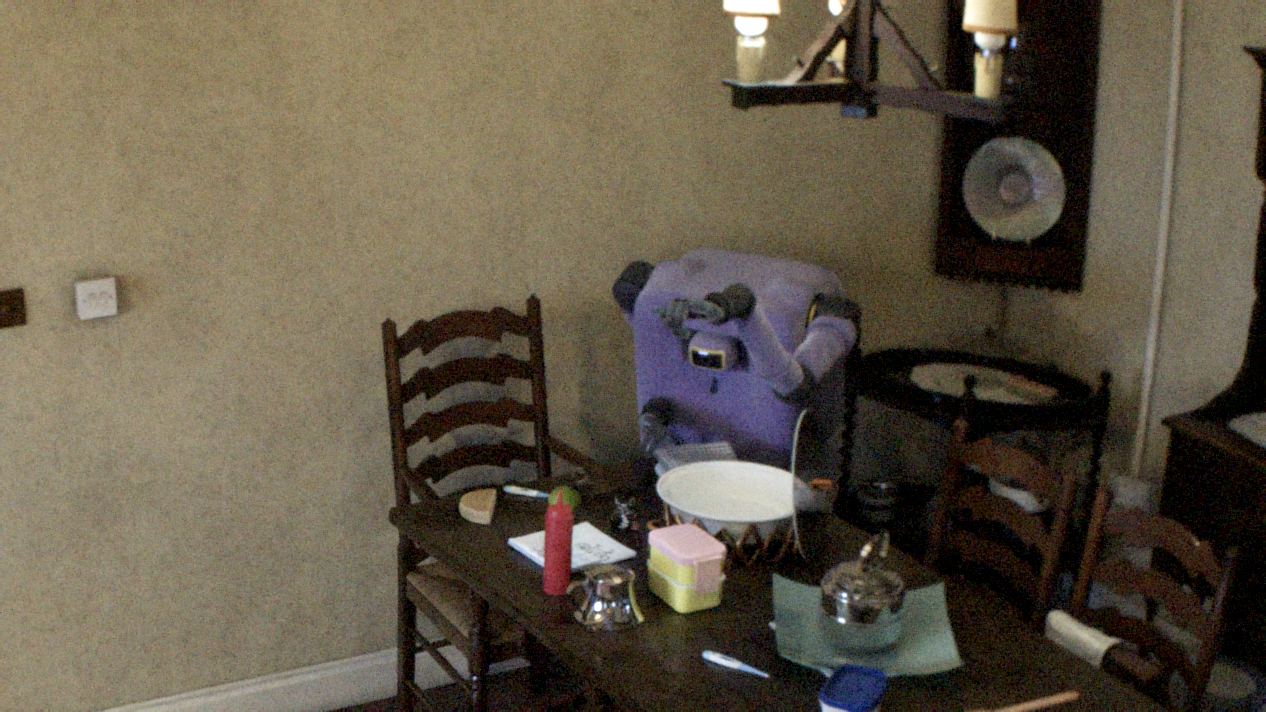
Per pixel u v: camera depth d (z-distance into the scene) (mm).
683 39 4133
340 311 4114
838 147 4425
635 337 3988
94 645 4243
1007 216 4715
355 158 3966
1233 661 4092
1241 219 3932
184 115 3780
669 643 3152
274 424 4174
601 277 4330
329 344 4139
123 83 3700
